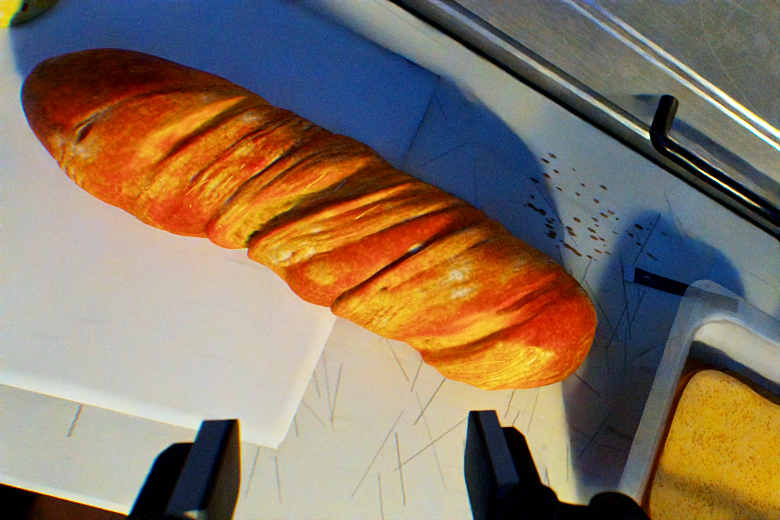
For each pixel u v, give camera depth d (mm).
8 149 302
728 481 396
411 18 419
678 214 500
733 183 454
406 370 373
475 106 430
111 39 332
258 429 330
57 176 309
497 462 156
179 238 329
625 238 470
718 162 495
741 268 522
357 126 387
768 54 449
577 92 459
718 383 407
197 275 330
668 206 496
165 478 134
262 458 329
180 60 346
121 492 298
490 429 169
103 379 303
